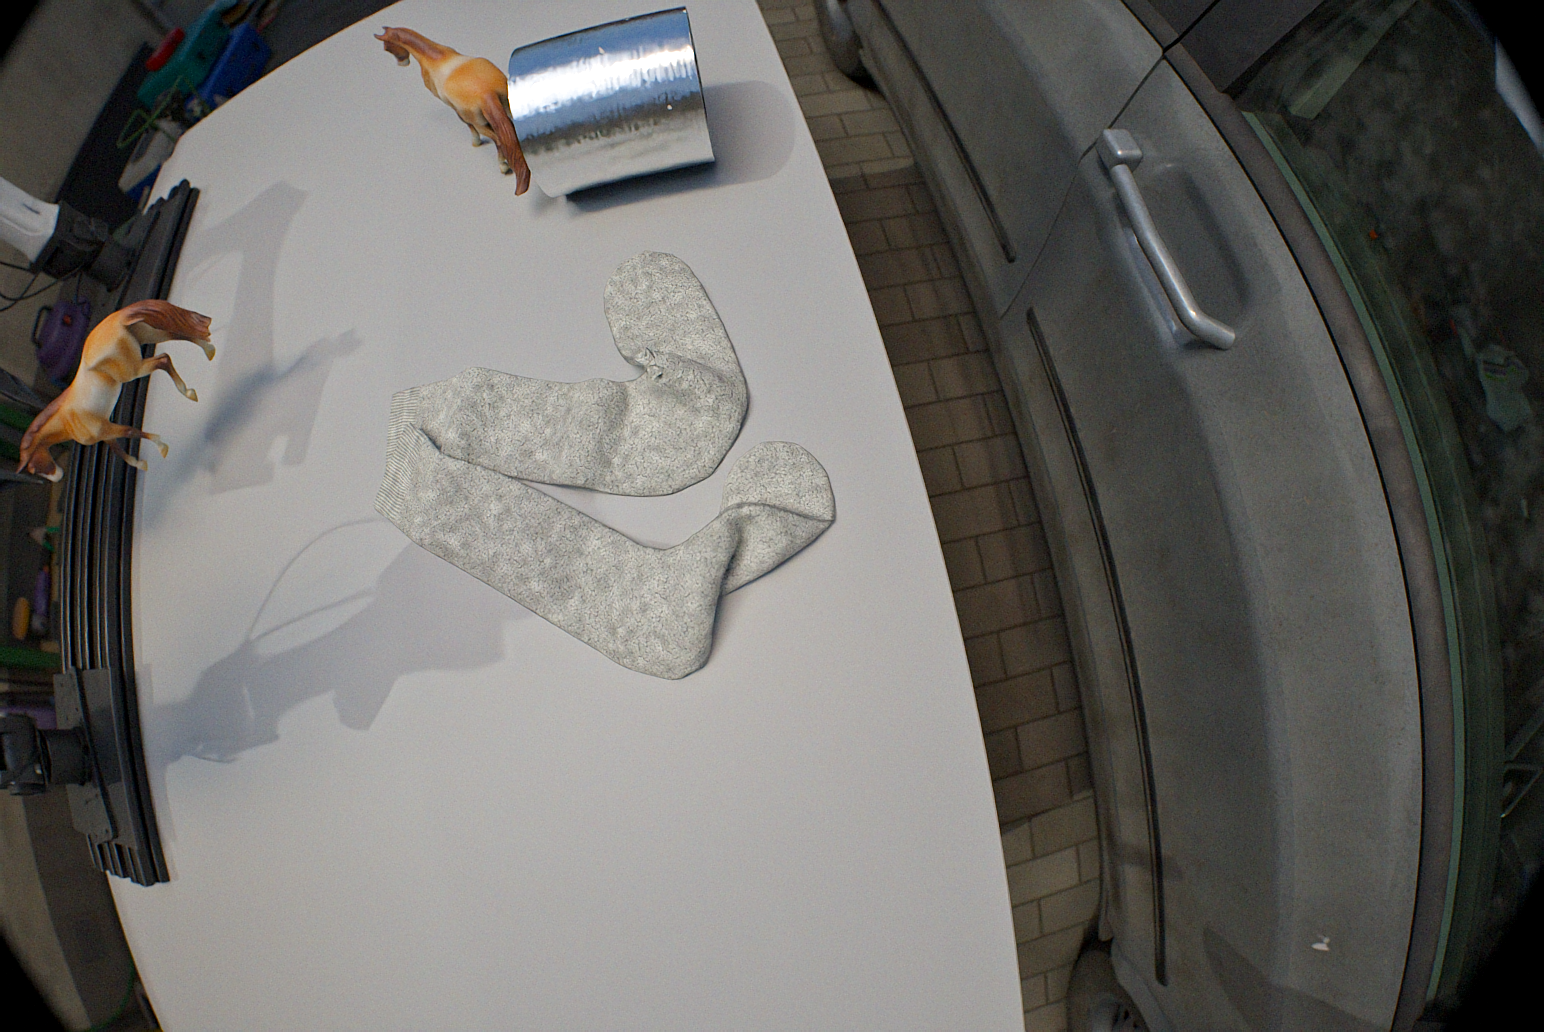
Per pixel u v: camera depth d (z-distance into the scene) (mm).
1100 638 747
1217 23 317
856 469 423
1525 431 635
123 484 472
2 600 1046
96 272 462
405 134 552
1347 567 320
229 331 517
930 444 1283
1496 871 190
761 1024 338
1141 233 438
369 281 504
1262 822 392
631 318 455
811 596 407
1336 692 327
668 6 563
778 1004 341
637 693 401
